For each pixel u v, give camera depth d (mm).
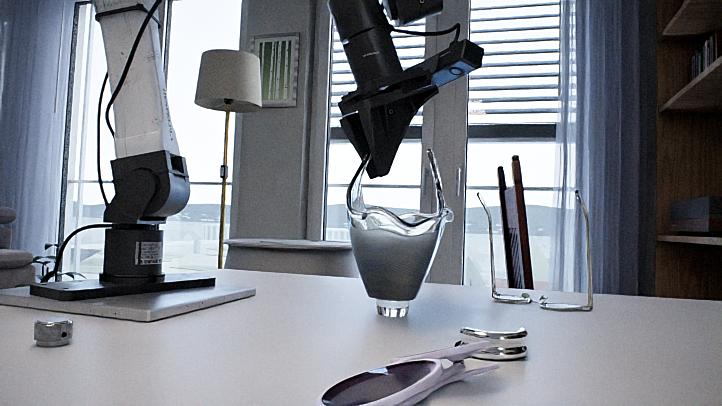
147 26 584
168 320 475
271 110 2794
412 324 504
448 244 2590
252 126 2822
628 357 396
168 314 485
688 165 2078
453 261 2559
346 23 574
